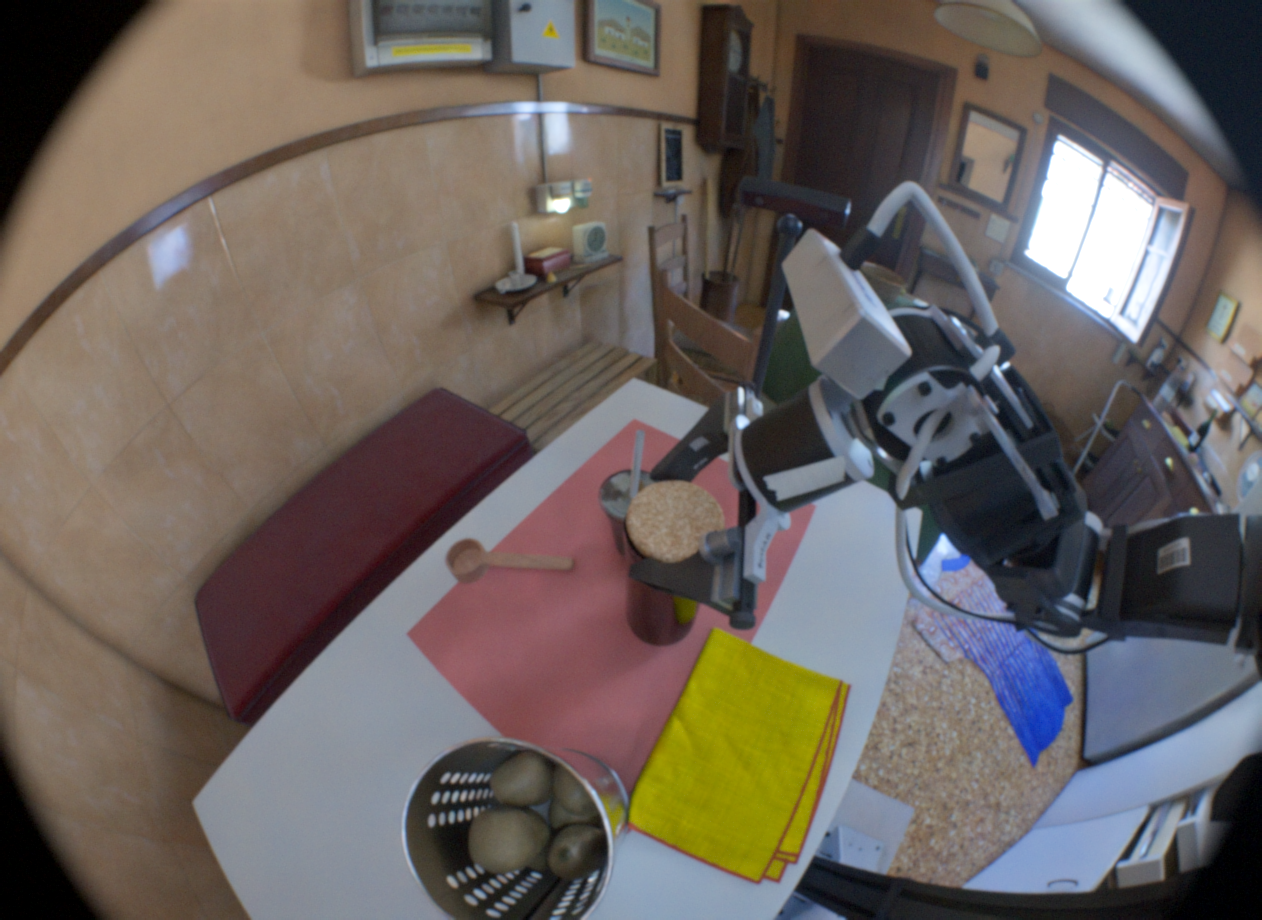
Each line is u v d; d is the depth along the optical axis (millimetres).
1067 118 583
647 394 691
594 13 604
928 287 1959
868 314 92
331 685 336
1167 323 743
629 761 312
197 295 363
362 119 446
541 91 716
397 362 854
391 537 629
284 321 555
